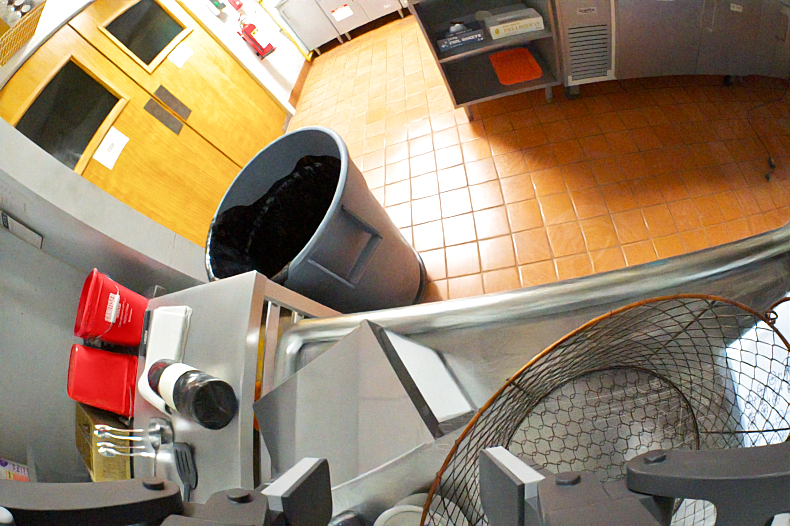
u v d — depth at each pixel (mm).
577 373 312
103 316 650
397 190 1735
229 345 471
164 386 391
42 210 541
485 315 357
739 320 219
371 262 895
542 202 1333
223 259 898
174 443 433
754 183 785
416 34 2467
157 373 419
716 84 1009
